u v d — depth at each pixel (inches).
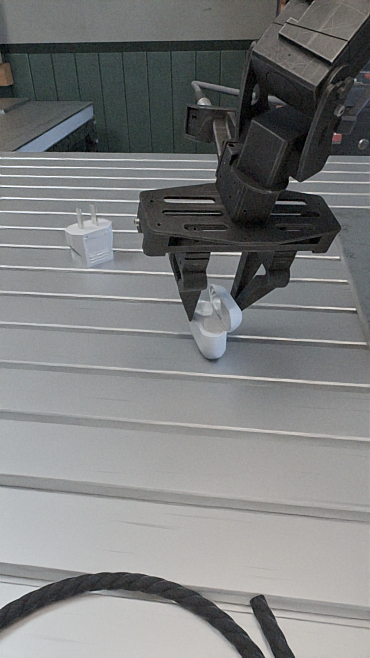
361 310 17.72
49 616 9.52
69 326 18.11
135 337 17.38
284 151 11.34
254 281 15.35
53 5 71.70
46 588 9.65
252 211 12.96
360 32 9.55
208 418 13.93
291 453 12.80
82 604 9.70
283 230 14.40
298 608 9.84
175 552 10.57
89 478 12.26
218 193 13.91
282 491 11.82
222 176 13.55
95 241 21.70
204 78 75.09
